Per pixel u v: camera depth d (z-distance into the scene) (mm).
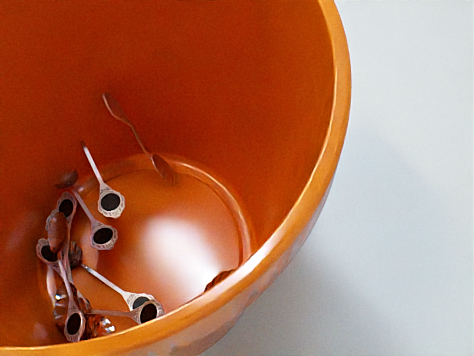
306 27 324
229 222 546
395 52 618
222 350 507
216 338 462
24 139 483
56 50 446
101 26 439
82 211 555
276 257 252
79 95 490
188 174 568
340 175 566
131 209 554
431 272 527
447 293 520
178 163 574
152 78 485
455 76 604
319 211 280
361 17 637
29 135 485
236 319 471
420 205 552
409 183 561
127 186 563
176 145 559
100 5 423
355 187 561
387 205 553
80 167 554
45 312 512
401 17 635
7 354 239
